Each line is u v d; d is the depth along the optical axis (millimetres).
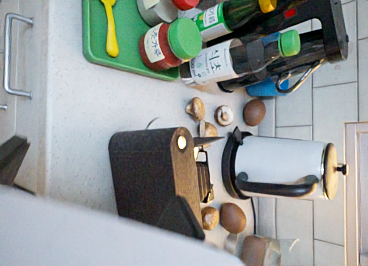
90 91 323
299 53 430
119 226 64
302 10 386
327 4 363
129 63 368
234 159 550
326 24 375
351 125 585
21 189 474
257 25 438
